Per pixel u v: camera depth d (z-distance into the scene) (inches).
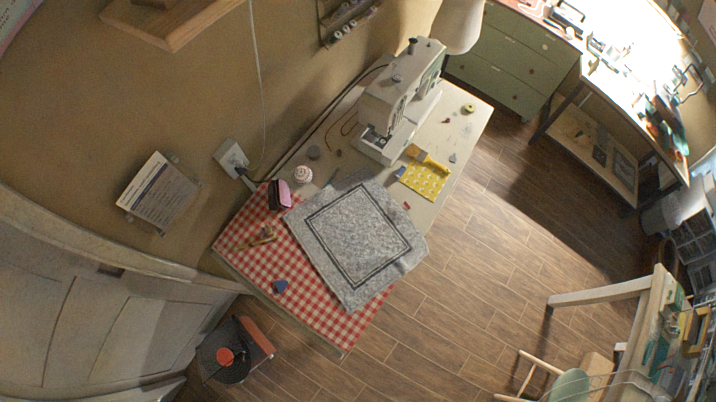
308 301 31.11
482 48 63.91
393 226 34.35
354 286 31.65
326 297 31.31
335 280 31.89
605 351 50.38
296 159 37.90
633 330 25.80
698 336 16.16
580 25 44.77
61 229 12.56
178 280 30.48
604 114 65.52
